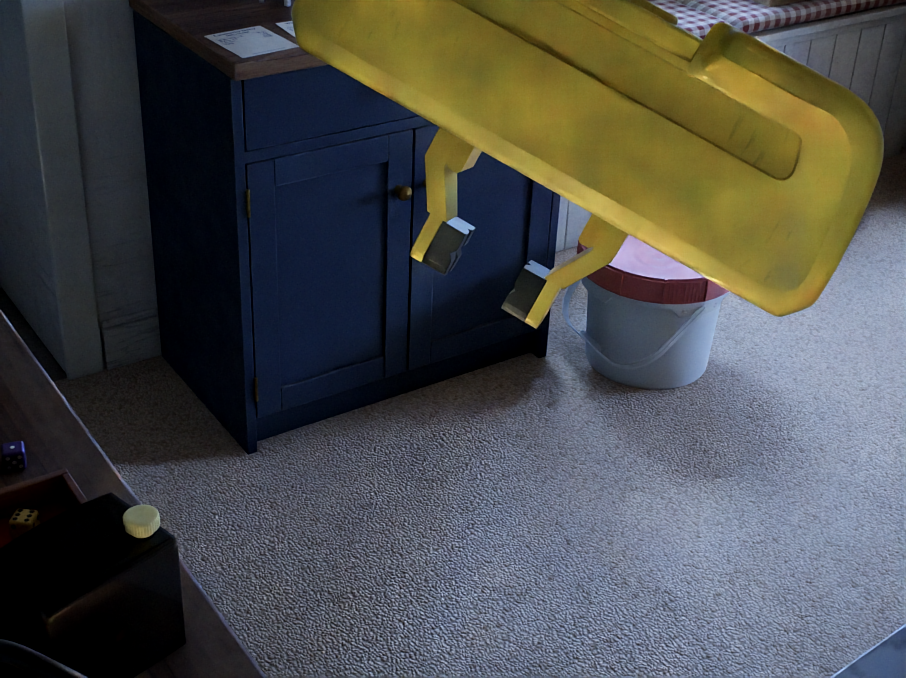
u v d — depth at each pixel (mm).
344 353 2471
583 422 2573
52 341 2685
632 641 2060
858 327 2930
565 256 3176
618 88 430
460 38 436
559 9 429
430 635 2056
